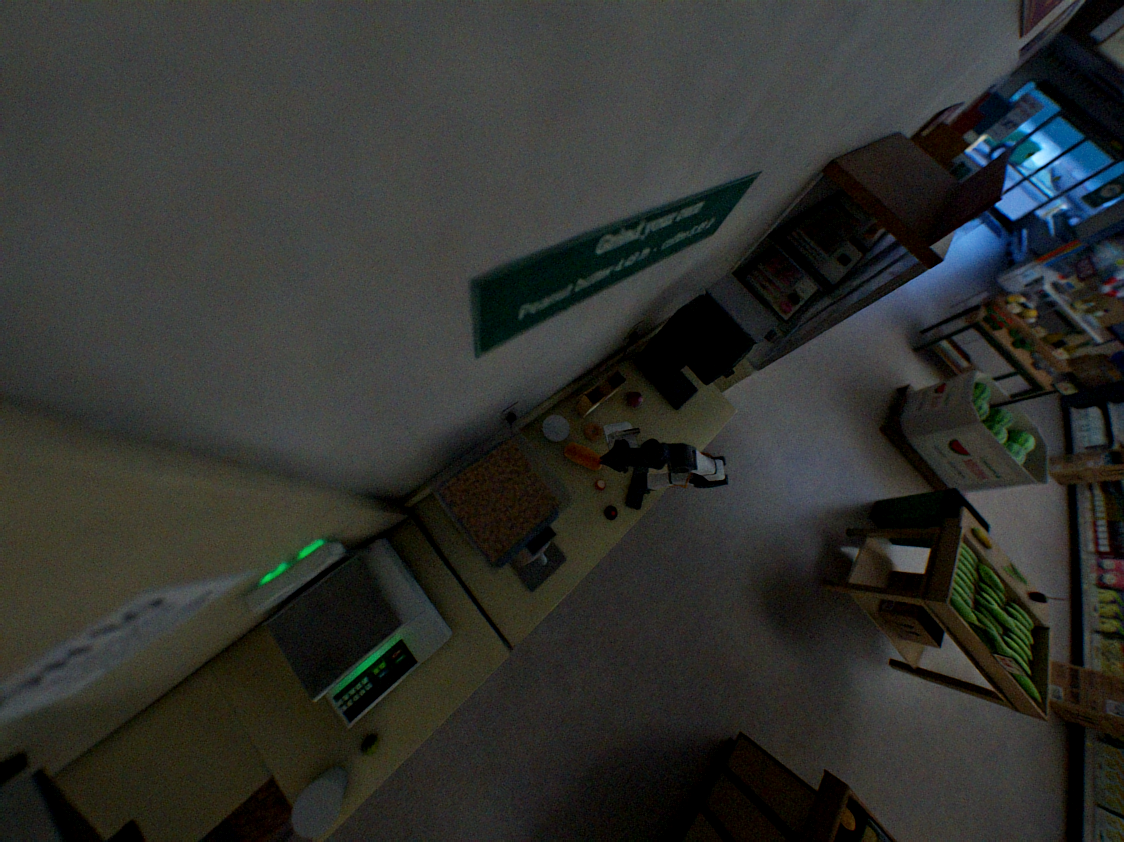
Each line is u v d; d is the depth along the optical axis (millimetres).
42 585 225
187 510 281
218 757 716
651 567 2095
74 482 184
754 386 2987
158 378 219
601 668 1796
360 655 786
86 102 113
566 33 216
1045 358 3469
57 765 595
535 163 300
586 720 1678
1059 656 2770
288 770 742
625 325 1139
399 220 256
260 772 727
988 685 2427
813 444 2914
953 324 4860
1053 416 4703
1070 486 3980
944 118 2703
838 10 396
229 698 763
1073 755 2364
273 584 567
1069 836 2089
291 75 148
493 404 855
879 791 1899
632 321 1162
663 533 2206
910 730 2109
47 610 249
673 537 2213
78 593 261
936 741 2126
